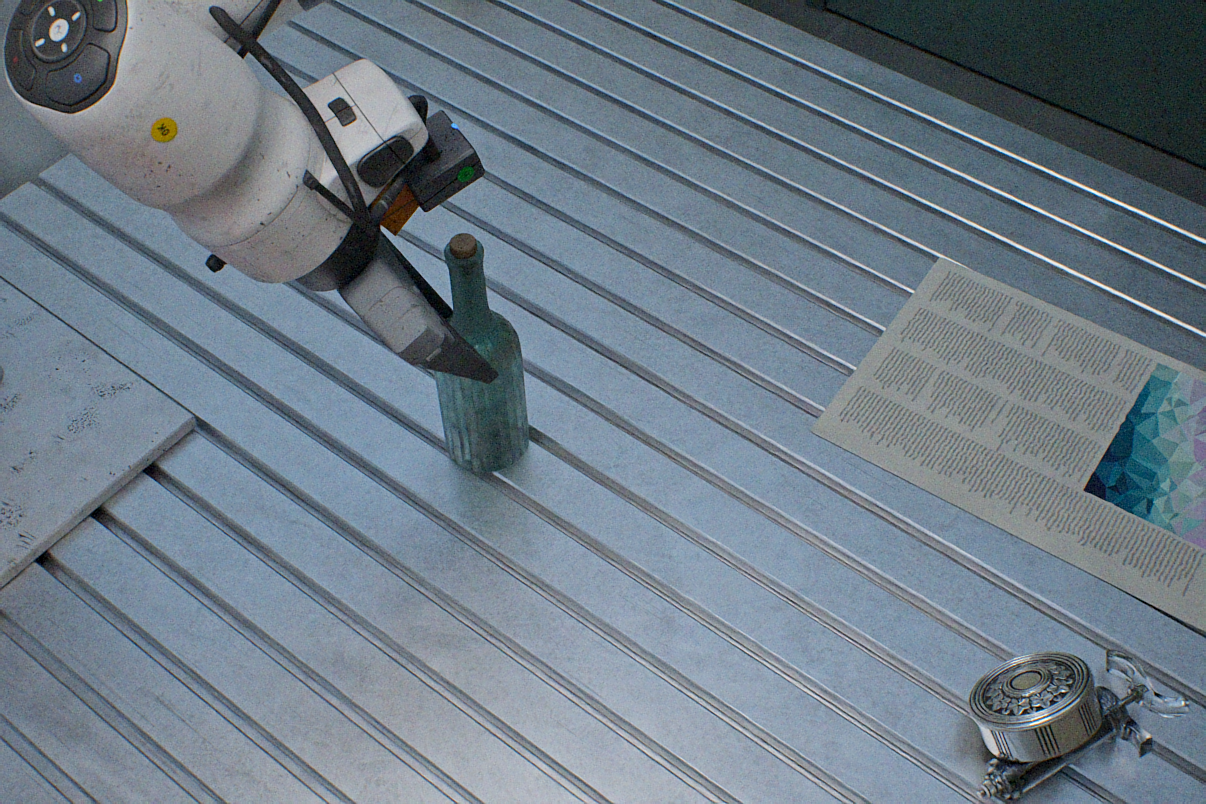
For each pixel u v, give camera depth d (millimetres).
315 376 1070
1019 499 989
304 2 733
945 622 941
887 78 1282
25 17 652
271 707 898
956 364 1067
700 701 909
